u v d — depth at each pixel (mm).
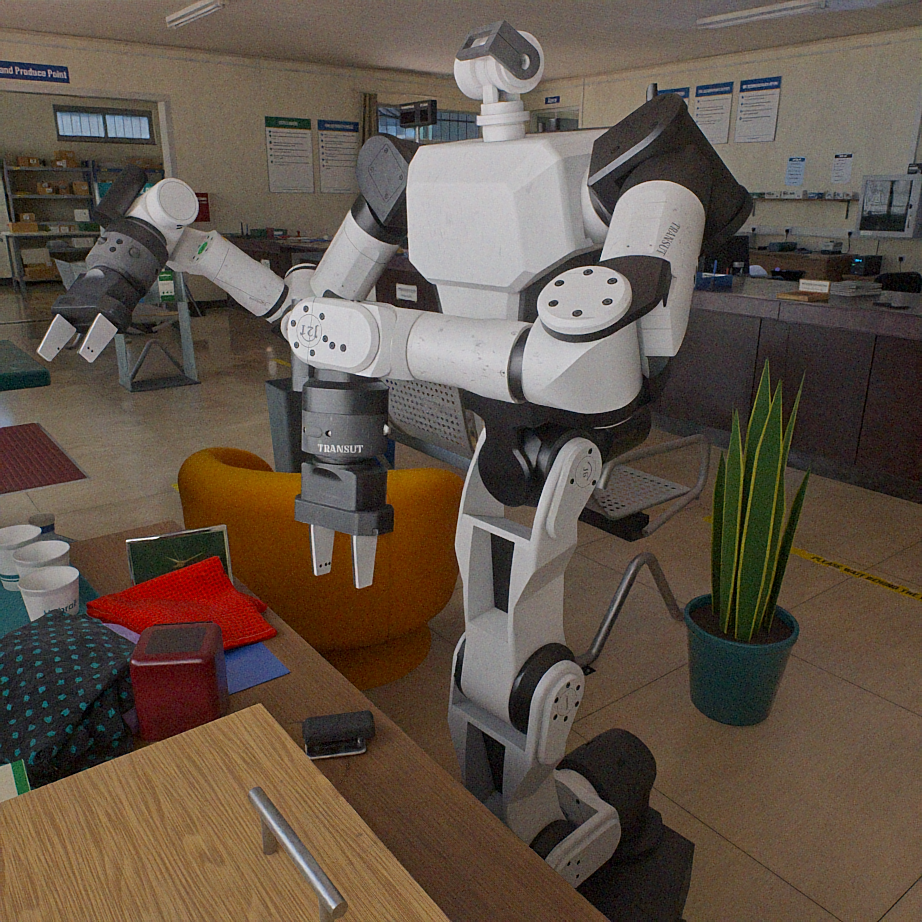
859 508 3638
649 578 2960
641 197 759
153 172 12836
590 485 1114
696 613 2218
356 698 969
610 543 3256
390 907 551
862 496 3784
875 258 7964
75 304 1056
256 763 689
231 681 1000
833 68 8160
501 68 893
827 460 4010
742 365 4300
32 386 2270
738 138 9122
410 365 747
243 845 603
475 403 1106
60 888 564
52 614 979
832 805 1861
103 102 12567
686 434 4674
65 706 840
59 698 846
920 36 7484
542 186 876
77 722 842
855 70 7995
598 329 641
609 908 1387
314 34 8098
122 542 1397
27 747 811
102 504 3629
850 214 8297
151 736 886
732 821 1812
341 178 10375
